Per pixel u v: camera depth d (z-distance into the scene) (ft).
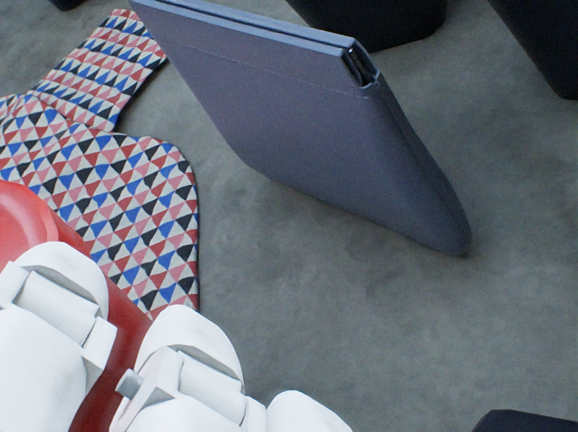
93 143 1.648
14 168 1.685
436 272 1.226
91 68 1.808
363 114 1.043
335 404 1.181
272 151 1.279
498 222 1.227
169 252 1.447
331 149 1.151
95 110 1.709
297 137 1.190
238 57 1.145
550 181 1.227
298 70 1.068
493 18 1.440
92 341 0.381
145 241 1.484
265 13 1.696
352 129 1.082
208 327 0.492
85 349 0.373
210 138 1.568
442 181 1.124
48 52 1.948
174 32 1.210
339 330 1.242
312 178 1.265
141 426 0.372
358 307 1.249
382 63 1.490
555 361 1.083
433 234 1.164
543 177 1.236
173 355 0.415
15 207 0.940
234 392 0.422
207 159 1.542
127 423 0.391
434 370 1.147
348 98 1.041
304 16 1.470
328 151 1.161
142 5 1.212
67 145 1.664
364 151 1.100
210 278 1.393
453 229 1.156
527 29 1.191
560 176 1.224
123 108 1.721
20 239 0.916
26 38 2.023
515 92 1.338
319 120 1.119
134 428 0.377
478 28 1.442
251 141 1.301
